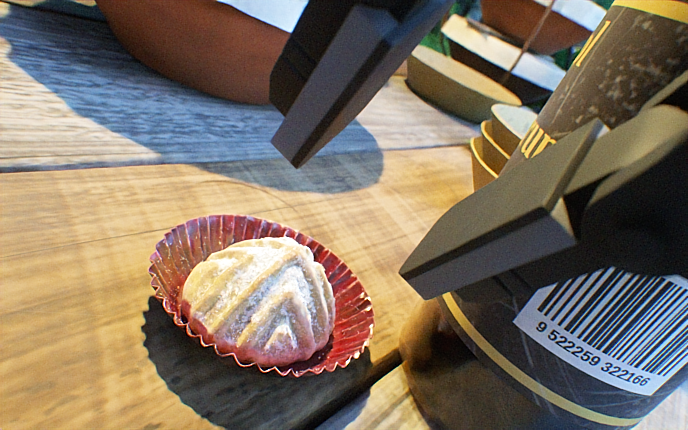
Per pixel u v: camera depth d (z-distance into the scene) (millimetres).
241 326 131
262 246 147
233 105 282
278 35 233
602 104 110
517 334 123
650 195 53
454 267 81
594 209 58
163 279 135
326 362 142
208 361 129
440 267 83
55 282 130
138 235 158
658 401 128
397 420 141
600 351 116
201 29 227
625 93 106
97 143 191
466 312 133
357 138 329
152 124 222
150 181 185
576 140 74
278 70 83
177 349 128
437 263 83
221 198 196
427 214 272
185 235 151
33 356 111
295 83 82
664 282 106
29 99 197
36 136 179
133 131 210
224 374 128
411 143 373
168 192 184
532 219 66
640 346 113
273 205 209
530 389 124
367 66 66
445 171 351
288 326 134
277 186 224
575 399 122
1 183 152
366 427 134
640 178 53
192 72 258
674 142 51
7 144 168
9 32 237
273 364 135
